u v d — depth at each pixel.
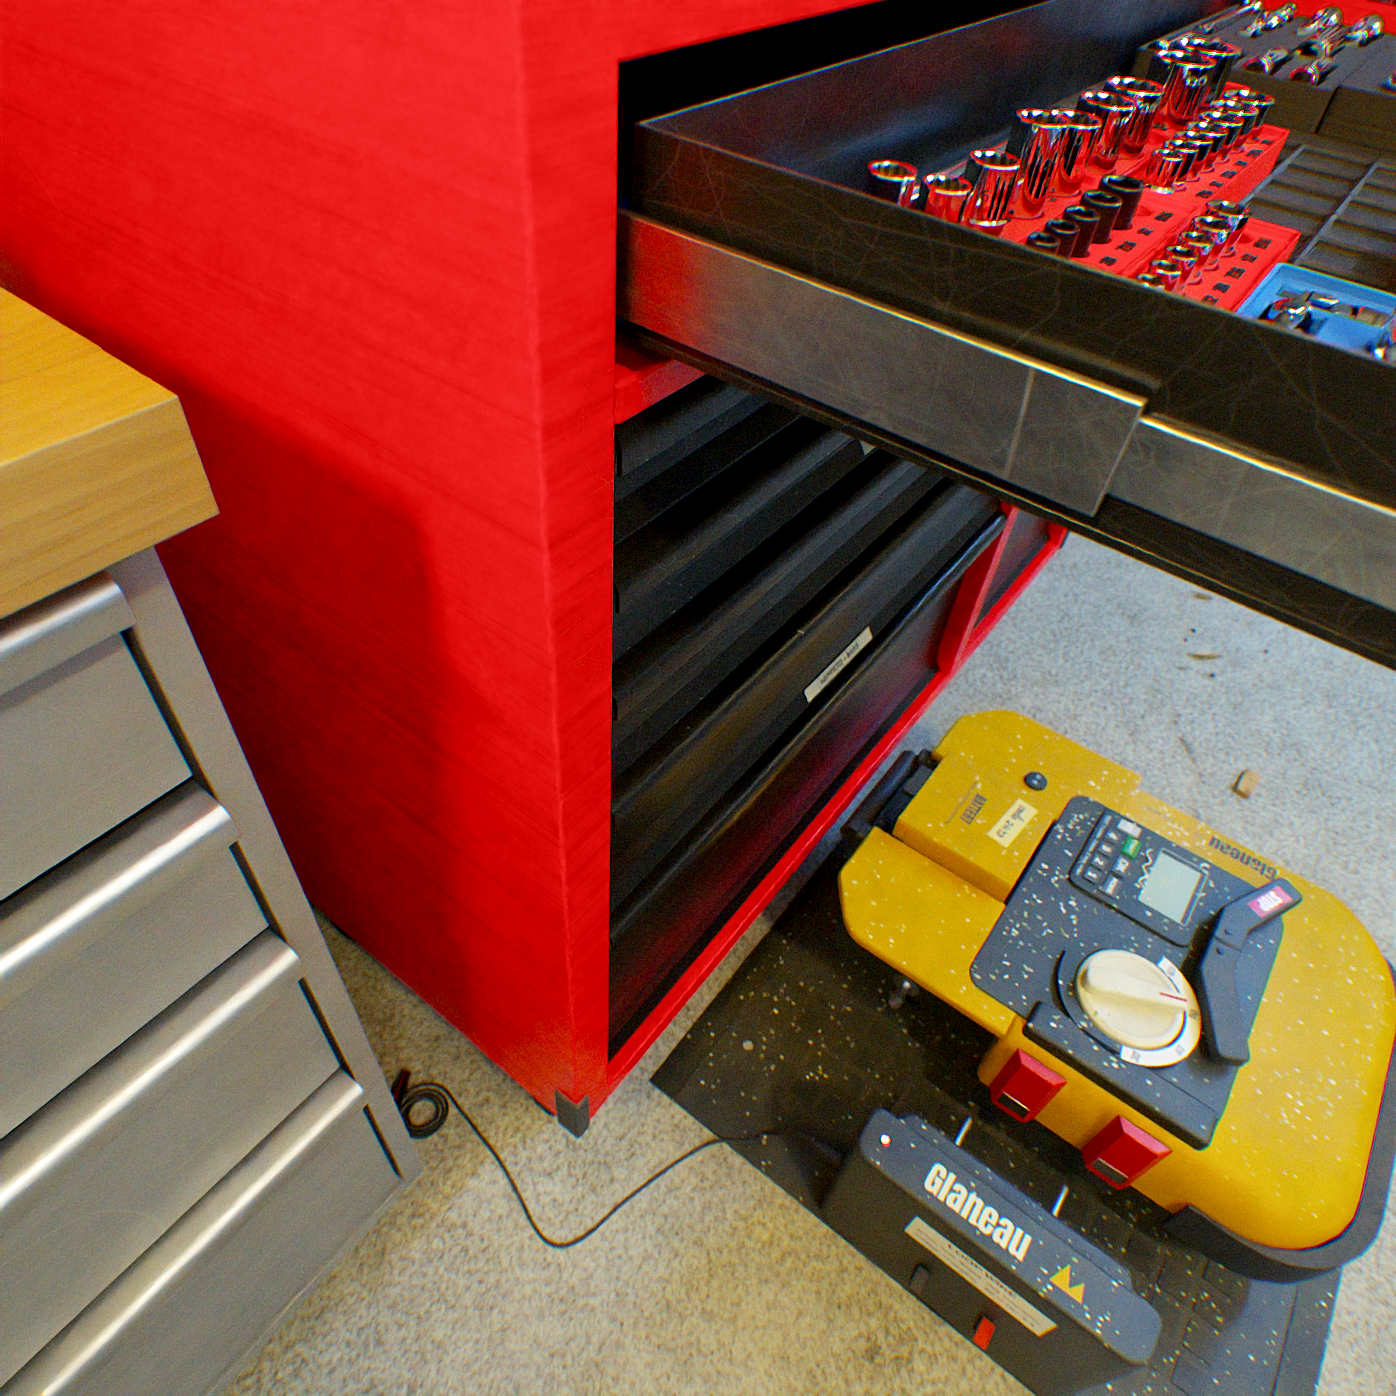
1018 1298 0.774
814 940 1.171
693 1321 0.887
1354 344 0.330
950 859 1.000
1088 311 0.247
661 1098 1.028
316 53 0.290
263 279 0.378
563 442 0.339
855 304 0.277
